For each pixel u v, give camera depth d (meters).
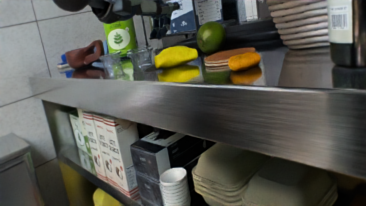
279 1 0.469
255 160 0.621
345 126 0.282
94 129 0.901
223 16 1.288
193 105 0.448
